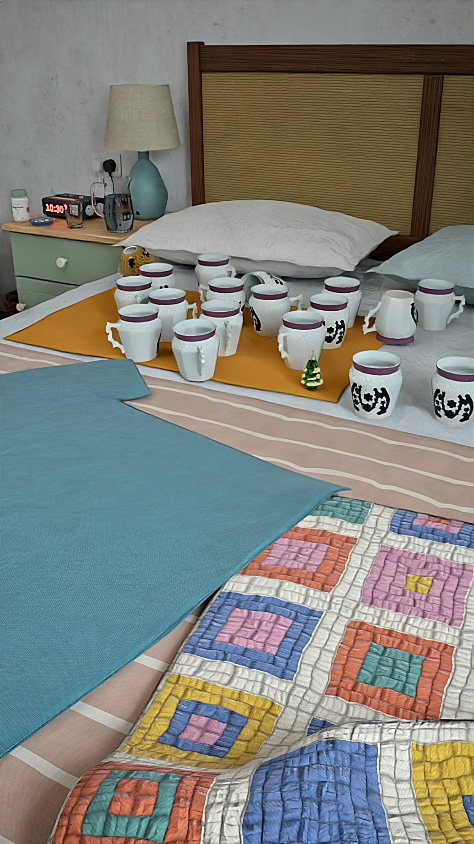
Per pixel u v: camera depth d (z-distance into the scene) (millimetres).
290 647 674
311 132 2120
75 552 829
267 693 625
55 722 634
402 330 1453
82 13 2366
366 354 1205
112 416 1135
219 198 2339
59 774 587
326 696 624
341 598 735
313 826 455
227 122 2228
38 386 1233
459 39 1891
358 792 487
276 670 648
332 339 1443
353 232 1879
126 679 671
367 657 664
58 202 2357
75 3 2363
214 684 636
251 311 1511
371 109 2017
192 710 614
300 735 584
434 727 542
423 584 753
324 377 1331
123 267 1734
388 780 504
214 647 678
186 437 1072
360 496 943
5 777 580
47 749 606
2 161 2756
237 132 2226
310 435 1098
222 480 964
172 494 935
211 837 455
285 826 455
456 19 1877
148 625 719
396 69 1937
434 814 490
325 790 479
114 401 1184
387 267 1692
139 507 909
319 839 448
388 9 1942
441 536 822
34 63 2524
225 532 855
